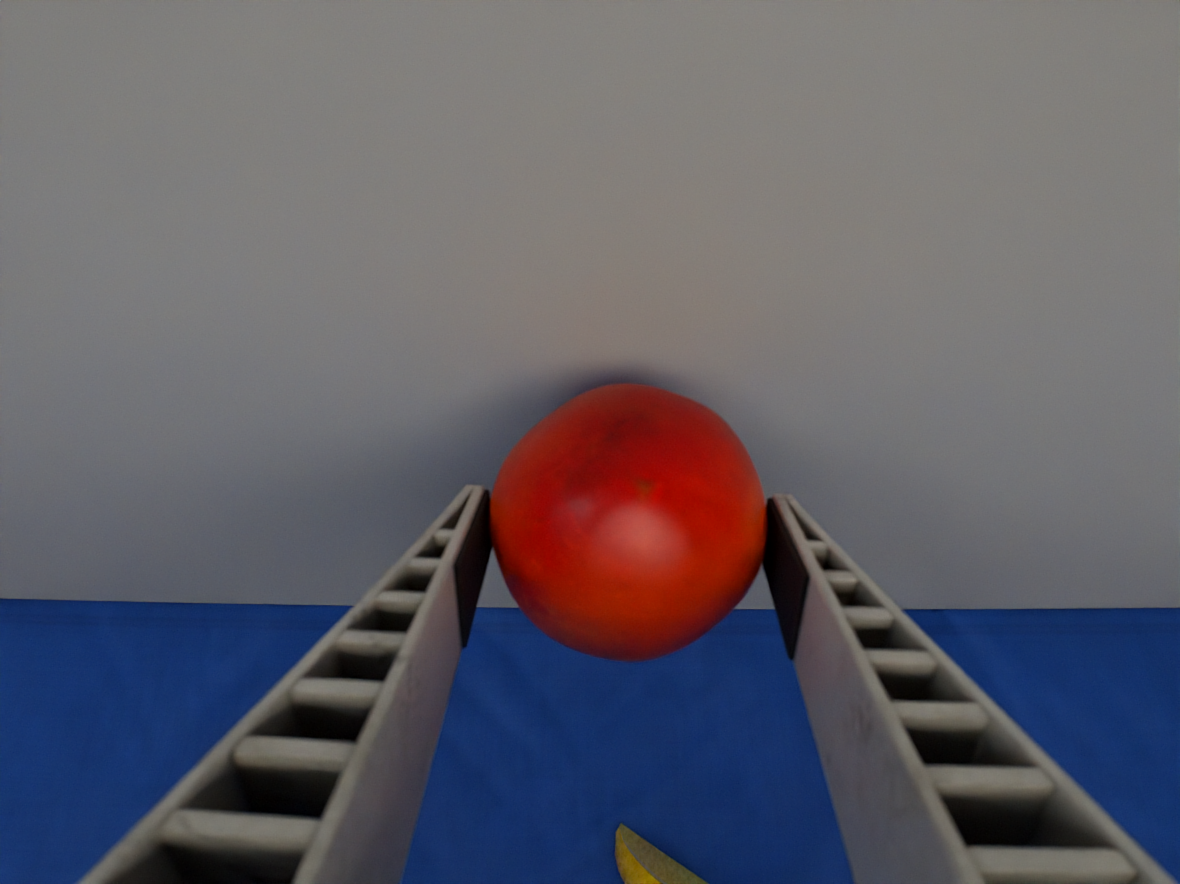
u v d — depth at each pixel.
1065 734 0.339
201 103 0.097
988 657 0.358
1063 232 0.118
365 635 0.093
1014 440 0.190
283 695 0.082
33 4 0.084
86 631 0.365
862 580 0.107
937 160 0.105
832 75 0.093
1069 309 0.138
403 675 0.086
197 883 0.068
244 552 0.289
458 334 0.148
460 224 0.119
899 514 0.242
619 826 0.317
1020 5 0.084
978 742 0.082
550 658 0.359
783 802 0.325
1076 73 0.092
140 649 0.360
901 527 0.254
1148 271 0.127
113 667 0.356
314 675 0.088
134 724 0.342
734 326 0.144
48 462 0.209
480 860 0.314
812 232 0.120
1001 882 0.062
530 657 0.359
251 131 0.102
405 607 0.102
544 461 0.119
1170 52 0.088
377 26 0.087
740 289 0.134
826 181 0.109
